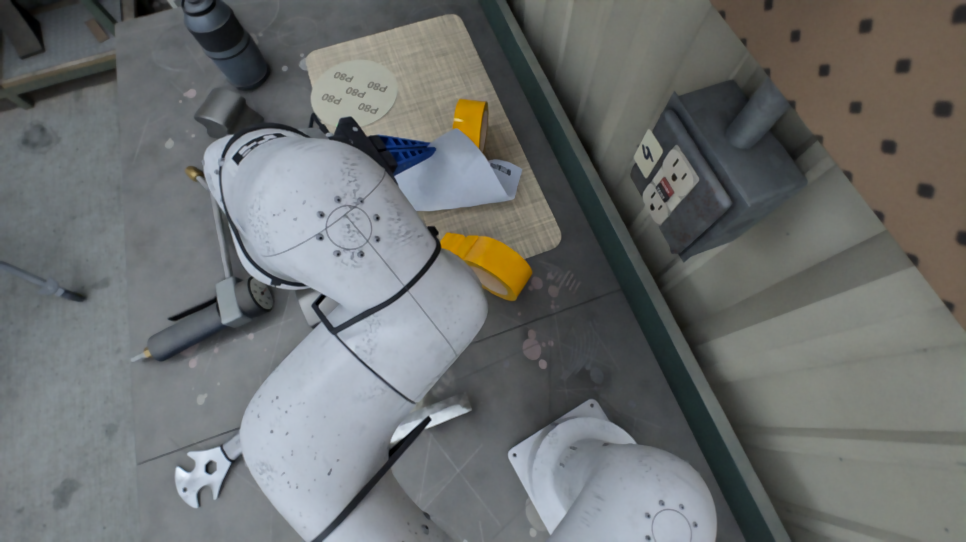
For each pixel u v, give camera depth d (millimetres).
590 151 671
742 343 419
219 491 492
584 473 309
